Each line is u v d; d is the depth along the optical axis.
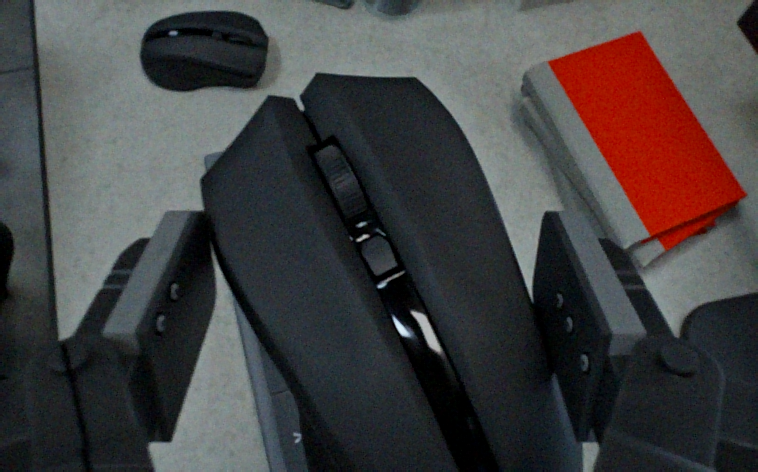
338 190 0.124
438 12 0.585
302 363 0.113
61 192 0.485
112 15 0.551
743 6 0.623
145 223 0.482
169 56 0.503
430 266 0.115
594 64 0.516
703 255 0.514
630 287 0.109
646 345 0.089
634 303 0.105
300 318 0.116
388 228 0.120
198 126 0.517
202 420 0.432
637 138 0.492
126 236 0.476
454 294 0.114
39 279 1.211
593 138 0.489
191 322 0.116
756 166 0.552
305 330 0.115
